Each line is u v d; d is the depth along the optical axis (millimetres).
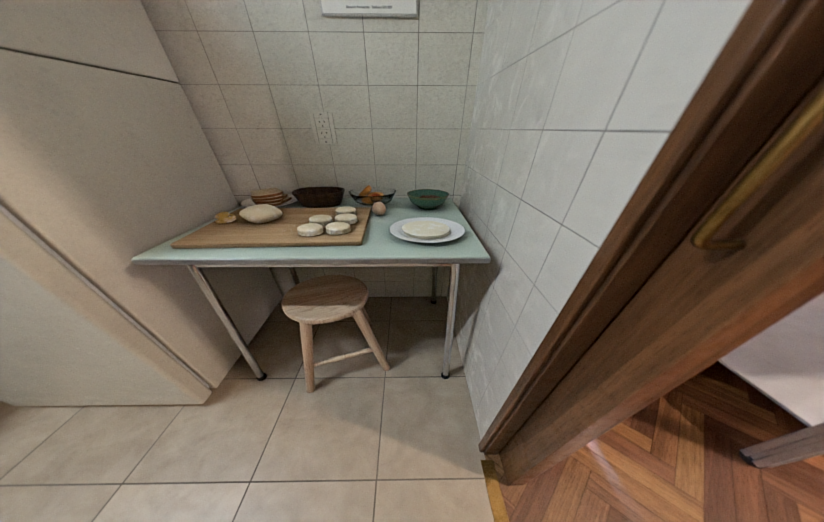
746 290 196
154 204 671
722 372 983
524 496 651
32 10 453
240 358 1038
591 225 304
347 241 586
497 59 609
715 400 882
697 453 738
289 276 1308
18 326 545
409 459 723
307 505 634
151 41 666
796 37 146
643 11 236
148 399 796
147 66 655
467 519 612
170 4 666
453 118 847
